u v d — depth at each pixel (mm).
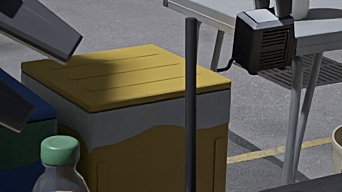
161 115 2116
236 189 3122
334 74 4333
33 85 2230
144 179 2142
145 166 2133
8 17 572
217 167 2243
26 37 573
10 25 570
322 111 3863
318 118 3784
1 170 1956
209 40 4819
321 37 2129
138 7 5430
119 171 2099
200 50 4644
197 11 2373
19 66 4312
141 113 2086
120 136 2073
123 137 2078
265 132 3620
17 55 4471
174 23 5117
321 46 2136
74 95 2068
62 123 2131
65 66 2249
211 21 2325
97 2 5512
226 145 2243
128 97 2062
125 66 2270
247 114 3803
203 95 2164
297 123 2214
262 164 3325
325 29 2164
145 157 2126
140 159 2121
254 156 3388
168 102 2117
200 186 2234
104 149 2062
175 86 2139
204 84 2162
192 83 811
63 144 860
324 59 4553
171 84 2152
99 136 2045
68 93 2088
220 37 2543
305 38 2107
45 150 855
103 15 5233
